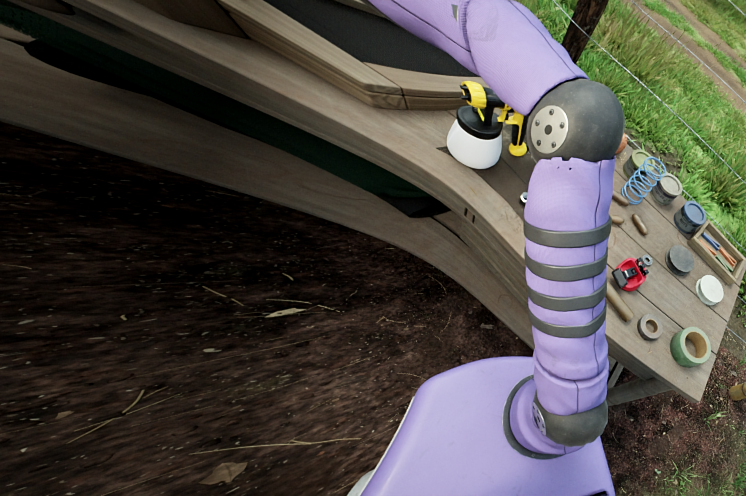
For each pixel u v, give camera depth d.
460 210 0.685
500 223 0.632
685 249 1.020
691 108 3.408
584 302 0.302
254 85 0.518
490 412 0.433
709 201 2.672
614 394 1.055
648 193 1.053
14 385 0.765
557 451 0.404
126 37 0.578
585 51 2.435
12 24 0.774
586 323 0.312
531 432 0.389
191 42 0.508
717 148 3.168
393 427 0.856
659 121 2.715
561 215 0.258
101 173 0.898
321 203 0.847
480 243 0.954
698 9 6.112
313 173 0.872
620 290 0.816
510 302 1.060
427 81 0.596
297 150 0.821
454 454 0.392
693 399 0.821
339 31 0.579
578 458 0.495
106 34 0.583
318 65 0.534
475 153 0.593
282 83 0.523
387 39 0.618
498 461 0.414
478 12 0.210
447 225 0.984
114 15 0.498
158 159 0.798
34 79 0.807
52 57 0.791
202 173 0.806
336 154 0.843
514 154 0.720
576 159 0.246
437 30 0.223
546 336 0.299
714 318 1.008
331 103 0.537
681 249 1.007
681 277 0.991
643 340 0.796
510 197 0.676
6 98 0.784
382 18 0.636
